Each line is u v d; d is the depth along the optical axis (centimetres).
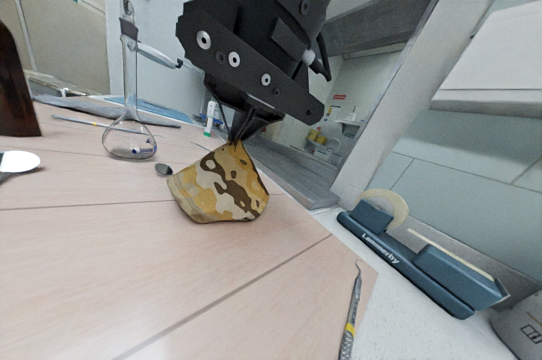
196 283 8.4
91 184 12.3
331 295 10.8
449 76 18.2
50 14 116.6
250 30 7.7
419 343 9.8
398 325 10.5
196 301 7.6
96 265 7.4
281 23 7.0
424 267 14.9
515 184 16.2
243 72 7.2
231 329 7.1
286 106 9.7
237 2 7.2
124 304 6.5
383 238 19.6
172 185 11.7
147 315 6.5
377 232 19.5
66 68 134.0
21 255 6.7
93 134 21.3
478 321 13.8
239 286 9.1
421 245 21.8
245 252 11.7
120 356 5.2
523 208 15.8
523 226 15.8
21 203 8.8
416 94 23.7
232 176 13.2
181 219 12.5
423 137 22.5
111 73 85.4
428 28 22.8
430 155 21.8
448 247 19.7
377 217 19.7
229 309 7.8
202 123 86.9
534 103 13.8
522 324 11.9
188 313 7.0
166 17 87.8
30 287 5.9
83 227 8.9
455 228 19.6
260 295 9.1
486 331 12.9
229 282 9.1
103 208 10.6
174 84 106.6
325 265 13.6
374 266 16.3
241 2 7.5
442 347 10.1
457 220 19.5
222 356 6.1
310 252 14.5
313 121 11.7
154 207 12.6
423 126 22.5
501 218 16.9
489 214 17.5
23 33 113.9
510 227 16.4
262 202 15.4
